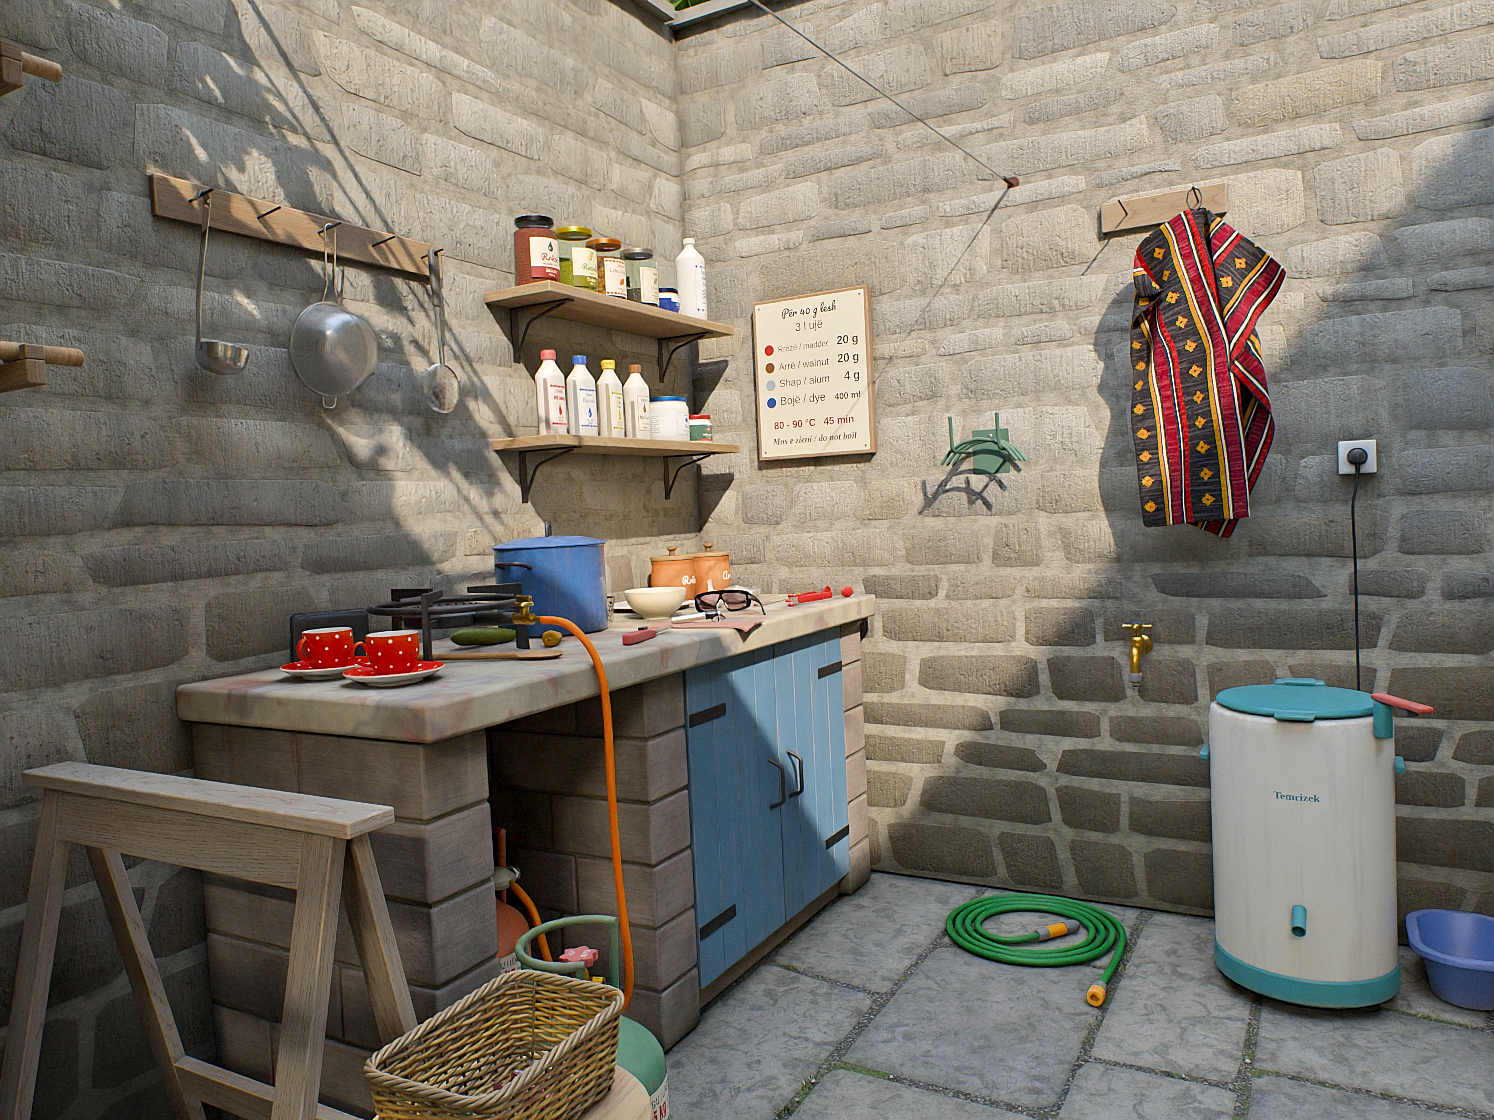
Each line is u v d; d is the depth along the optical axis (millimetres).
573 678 1740
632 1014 2059
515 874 1941
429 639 1804
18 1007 1457
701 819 2152
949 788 2867
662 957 2024
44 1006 1458
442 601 2062
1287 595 2428
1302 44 2344
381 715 1510
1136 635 2538
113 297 1683
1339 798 2007
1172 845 2590
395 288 2188
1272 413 2419
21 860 1550
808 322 2958
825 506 2998
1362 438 2335
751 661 2347
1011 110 2670
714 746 2203
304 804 1259
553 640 2031
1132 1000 2164
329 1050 1648
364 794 1572
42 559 1583
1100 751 2660
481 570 2393
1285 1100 1781
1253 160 2405
